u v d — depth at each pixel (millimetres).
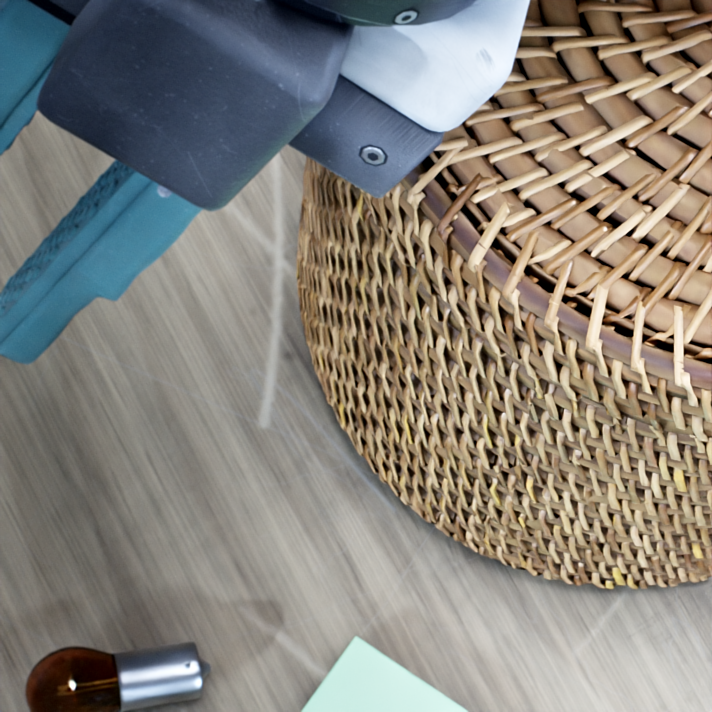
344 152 312
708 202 386
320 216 463
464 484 497
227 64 269
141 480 543
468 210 380
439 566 553
